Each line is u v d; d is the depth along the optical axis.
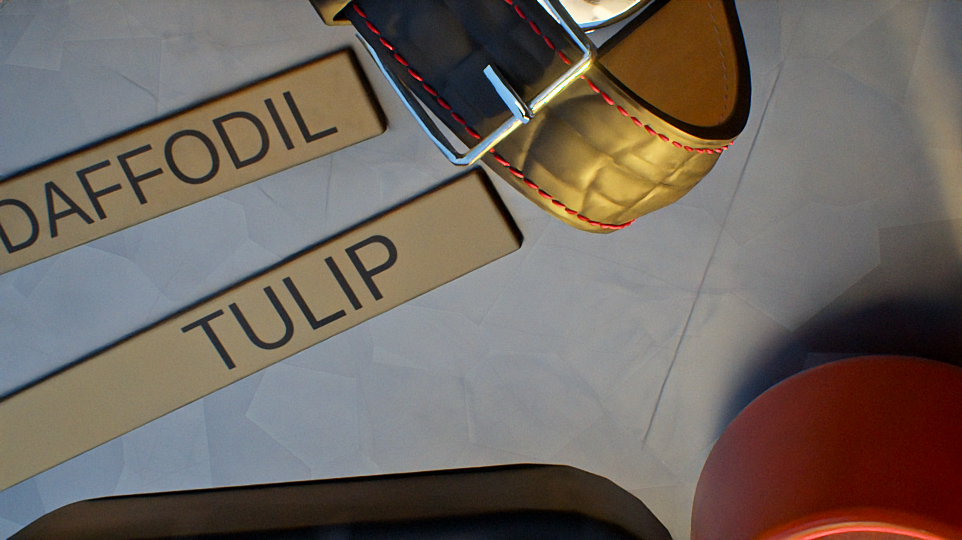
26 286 0.464
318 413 0.463
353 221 0.446
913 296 0.431
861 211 0.426
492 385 0.454
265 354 0.457
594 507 0.144
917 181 0.422
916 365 0.414
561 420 0.454
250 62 0.437
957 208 0.423
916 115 0.417
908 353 0.435
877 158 0.422
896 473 0.388
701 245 0.435
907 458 0.392
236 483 0.473
